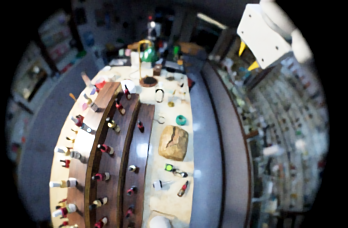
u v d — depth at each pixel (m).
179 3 1.178
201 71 2.628
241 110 1.183
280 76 0.609
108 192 0.201
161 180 0.341
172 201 0.307
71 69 0.719
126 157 0.315
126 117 0.325
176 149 0.330
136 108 0.385
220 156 1.442
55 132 0.672
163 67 0.718
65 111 0.868
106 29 1.188
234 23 1.063
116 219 0.165
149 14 1.748
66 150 0.115
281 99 0.735
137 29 2.429
